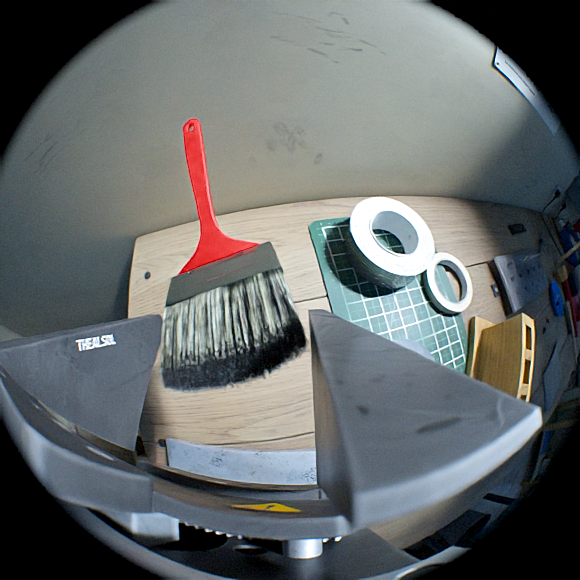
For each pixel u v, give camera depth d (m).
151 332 0.097
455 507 0.158
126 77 0.100
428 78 0.153
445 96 0.175
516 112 0.133
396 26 0.083
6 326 0.400
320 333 0.053
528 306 0.311
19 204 0.125
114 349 0.069
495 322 0.299
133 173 0.232
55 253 0.281
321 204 0.376
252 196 0.347
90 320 0.638
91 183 0.207
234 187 0.319
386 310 0.305
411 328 0.295
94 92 0.090
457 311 0.289
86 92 0.081
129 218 0.305
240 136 0.238
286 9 0.077
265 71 0.157
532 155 0.220
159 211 0.317
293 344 0.092
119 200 0.262
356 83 0.180
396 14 0.062
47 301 0.415
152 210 0.309
